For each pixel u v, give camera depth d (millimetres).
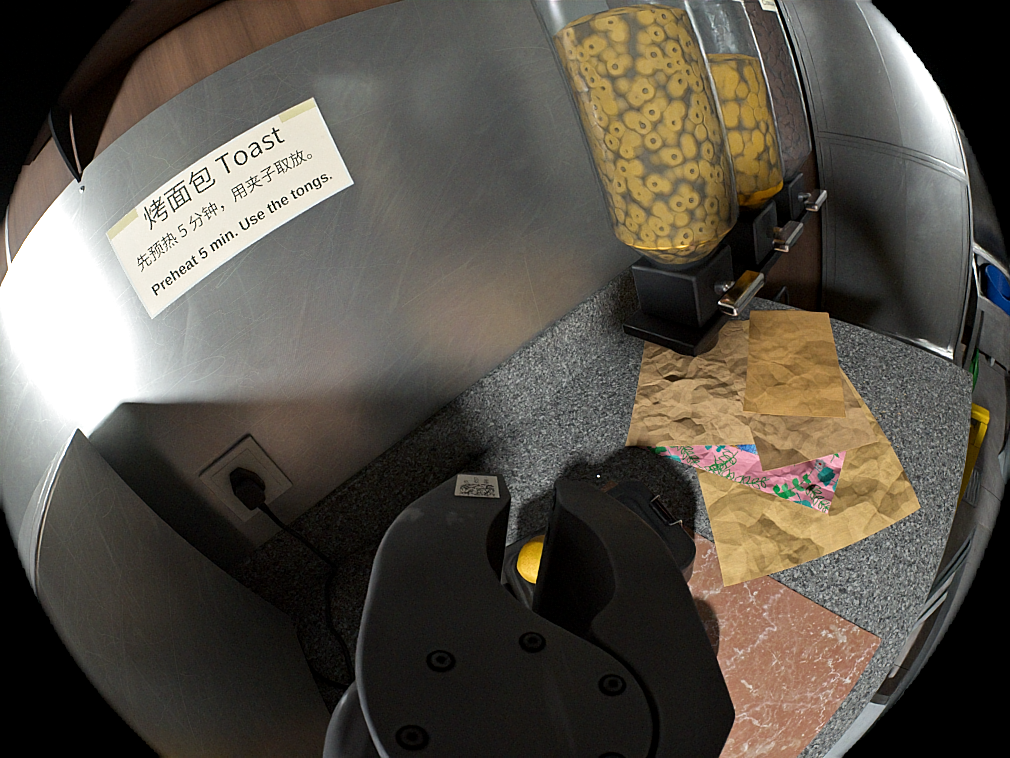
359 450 518
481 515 107
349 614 461
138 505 293
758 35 285
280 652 350
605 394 629
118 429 327
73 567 141
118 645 136
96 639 114
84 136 211
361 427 511
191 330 361
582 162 581
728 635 301
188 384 372
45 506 143
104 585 169
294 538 482
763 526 372
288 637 394
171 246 322
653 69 213
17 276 190
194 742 122
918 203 883
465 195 497
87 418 298
